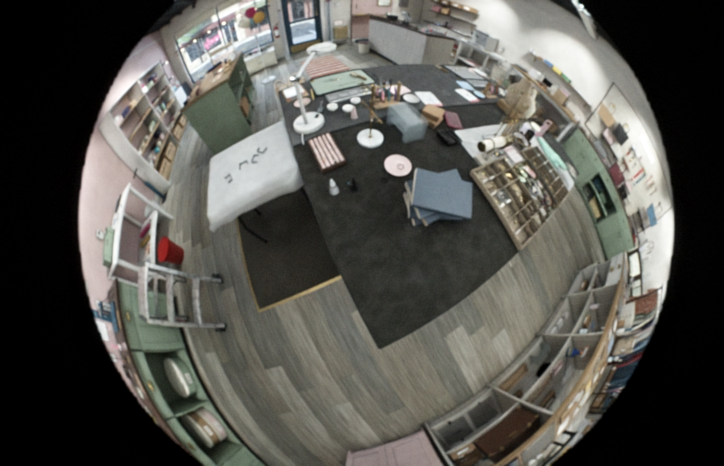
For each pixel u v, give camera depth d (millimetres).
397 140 697
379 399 985
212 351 954
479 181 617
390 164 639
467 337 1198
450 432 732
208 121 1260
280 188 829
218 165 836
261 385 924
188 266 1226
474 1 1549
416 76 961
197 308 865
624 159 780
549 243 1549
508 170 672
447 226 569
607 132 951
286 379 990
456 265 523
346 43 3449
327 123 720
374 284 493
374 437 804
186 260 1245
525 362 965
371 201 586
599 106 902
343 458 643
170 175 1595
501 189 624
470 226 574
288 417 821
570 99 1470
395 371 1091
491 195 591
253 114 2073
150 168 1087
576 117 1392
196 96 956
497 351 1133
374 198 591
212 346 976
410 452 560
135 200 892
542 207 614
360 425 862
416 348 1168
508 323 1231
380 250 529
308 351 1112
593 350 411
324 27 2783
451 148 704
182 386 474
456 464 339
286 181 820
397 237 547
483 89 1012
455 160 679
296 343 1127
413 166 650
